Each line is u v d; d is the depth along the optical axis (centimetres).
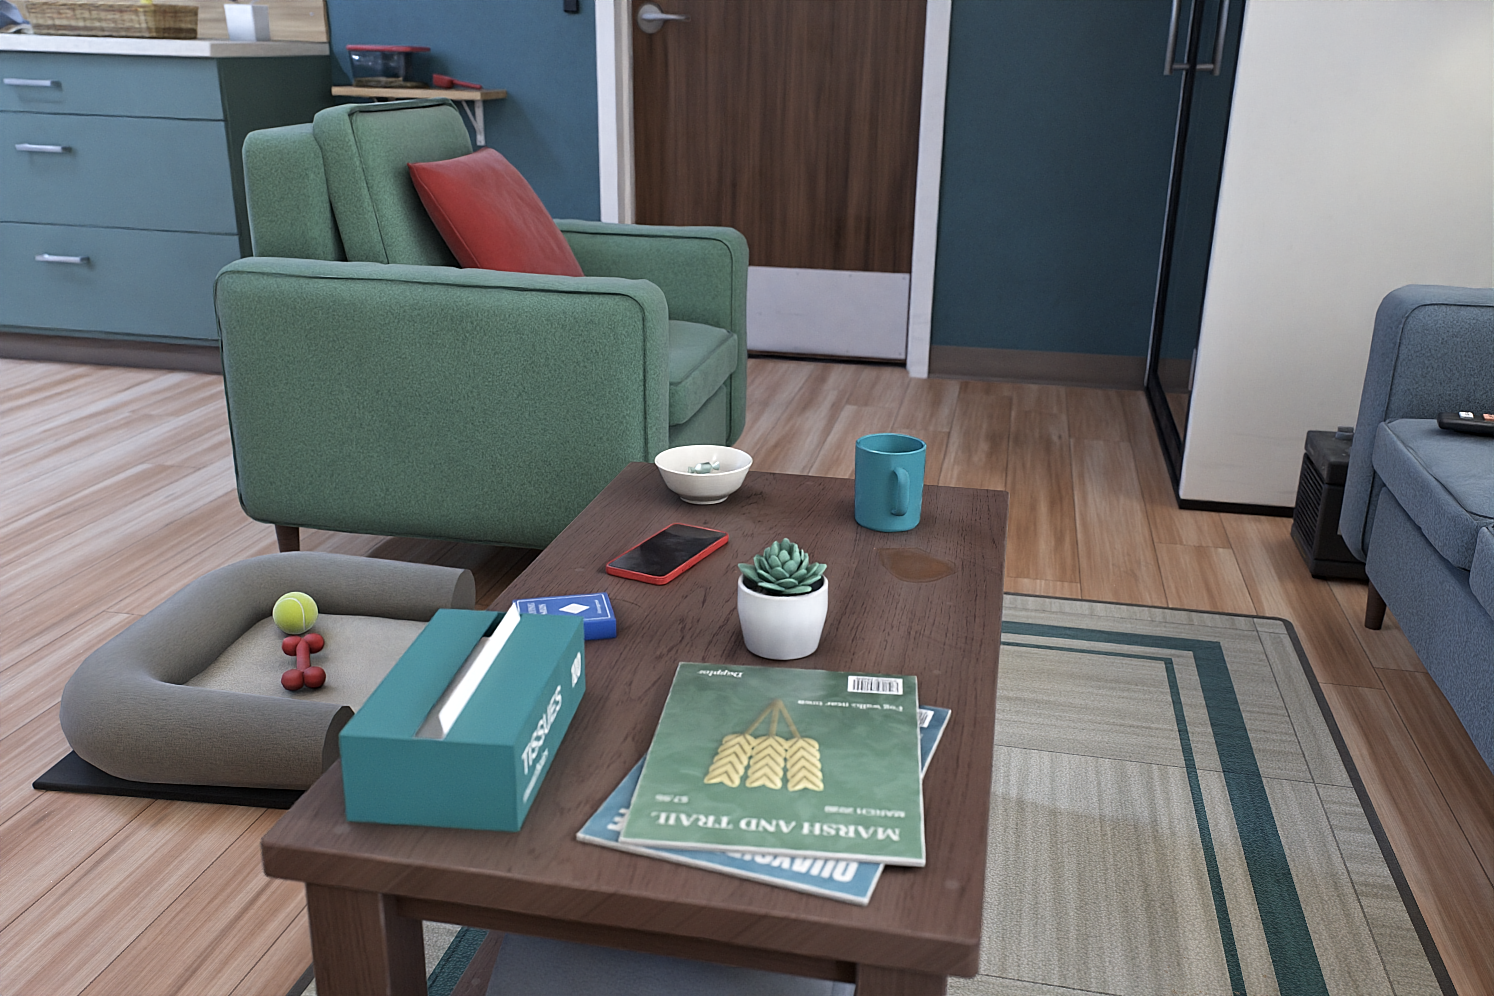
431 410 214.6
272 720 168.8
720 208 405.2
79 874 158.3
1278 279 267.8
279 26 401.1
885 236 397.8
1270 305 269.7
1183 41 353.8
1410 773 184.7
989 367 392.1
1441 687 176.8
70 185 367.9
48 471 300.1
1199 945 147.9
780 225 403.1
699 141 399.9
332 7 397.8
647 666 117.6
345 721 173.3
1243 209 264.8
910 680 113.7
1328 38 252.2
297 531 234.9
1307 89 255.7
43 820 168.9
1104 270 376.9
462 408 213.3
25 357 398.4
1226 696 204.0
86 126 361.2
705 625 126.0
